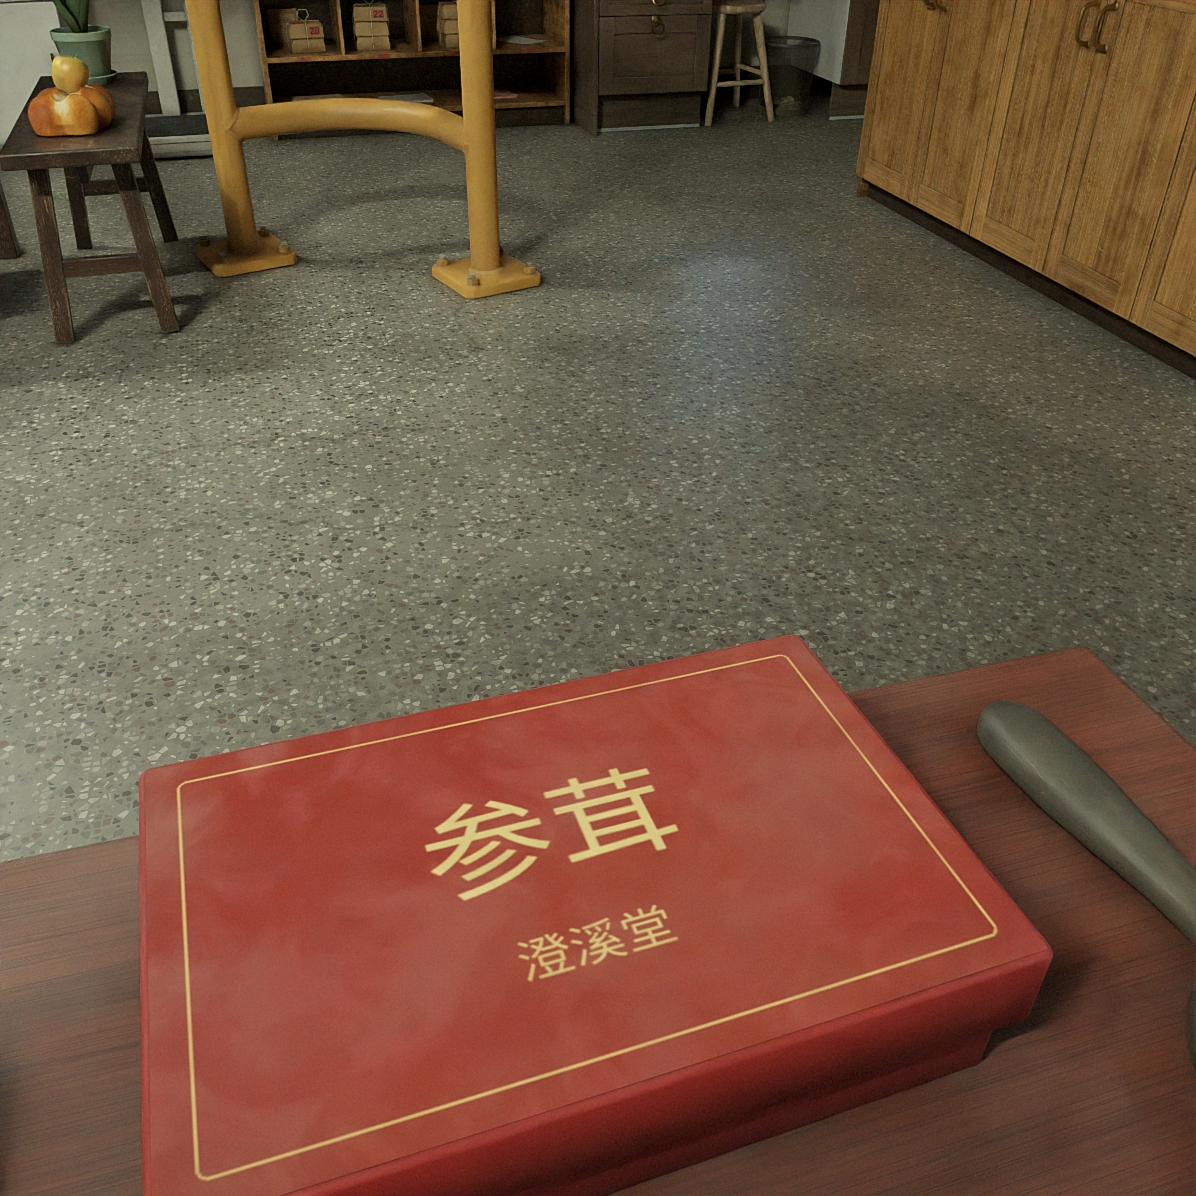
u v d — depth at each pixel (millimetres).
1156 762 374
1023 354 2617
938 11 3110
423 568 1824
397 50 4248
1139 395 2436
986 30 2932
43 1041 282
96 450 2148
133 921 314
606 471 2108
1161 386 2479
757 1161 260
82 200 3068
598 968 246
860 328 2735
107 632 1668
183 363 2497
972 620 1728
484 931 253
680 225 3420
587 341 2637
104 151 2317
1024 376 2510
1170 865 318
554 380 2449
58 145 2330
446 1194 219
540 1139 219
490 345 2608
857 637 1687
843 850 275
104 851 335
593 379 2456
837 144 4349
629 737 308
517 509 1986
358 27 4180
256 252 3046
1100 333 2738
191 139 3967
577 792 290
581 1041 231
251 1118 215
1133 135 2505
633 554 1869
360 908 258
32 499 1990
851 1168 259
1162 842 325
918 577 1825
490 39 2620
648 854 273
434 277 2993
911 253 3232
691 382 2451
